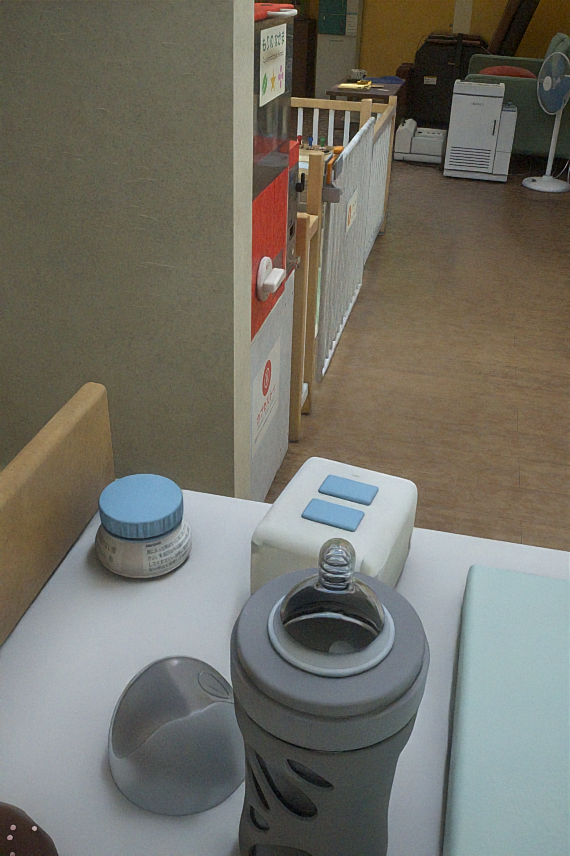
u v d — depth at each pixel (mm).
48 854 324
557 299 3348
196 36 1202
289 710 265
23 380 1610
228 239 1359
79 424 524
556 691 411
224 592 512
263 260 1624
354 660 270
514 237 4063
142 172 1332
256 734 282
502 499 2109
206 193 1326
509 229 4179
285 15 1407
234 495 1636
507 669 424
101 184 1359
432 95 6516
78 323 1512
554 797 358
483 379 2696
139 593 508
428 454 2286
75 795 385
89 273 1452
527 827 345
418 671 275
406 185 4888
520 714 398
